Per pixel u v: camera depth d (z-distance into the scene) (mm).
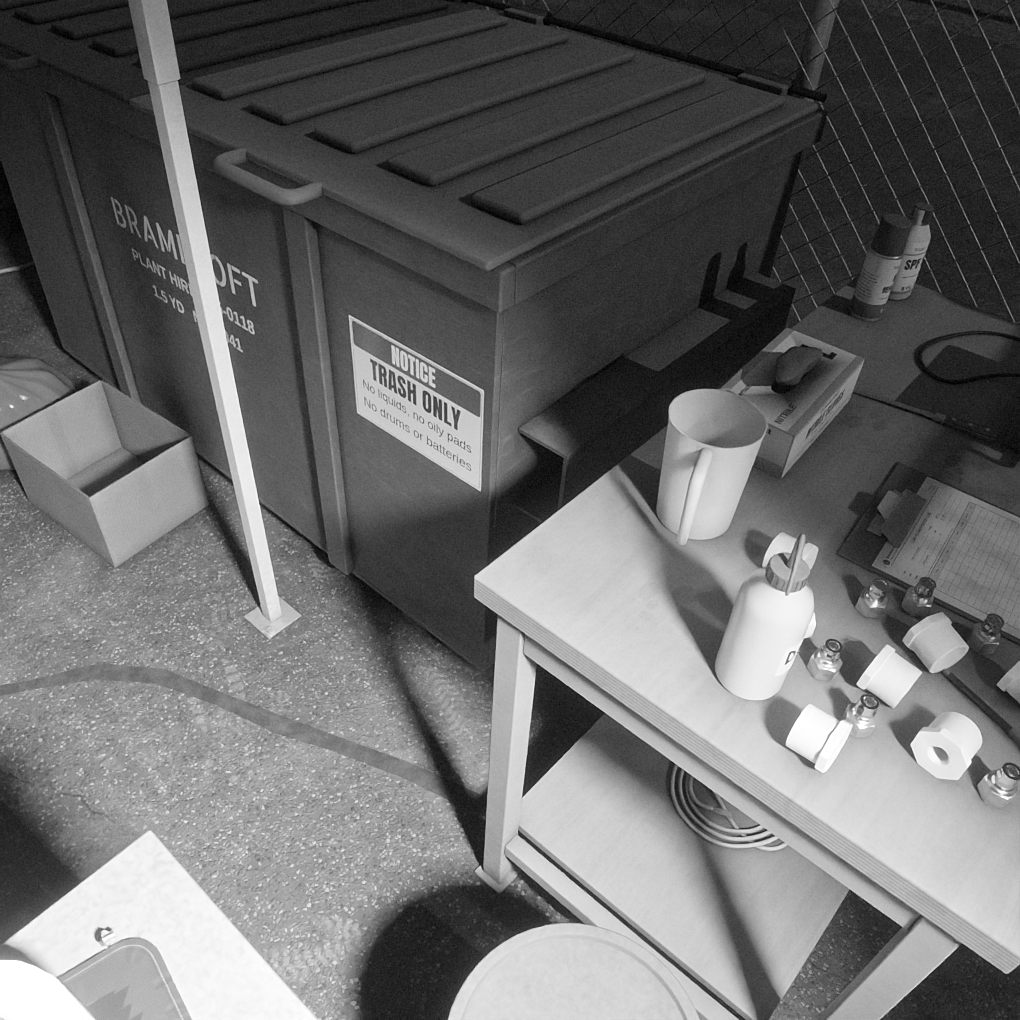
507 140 1346
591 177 1255
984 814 828
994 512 1142
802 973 1432
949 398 1336
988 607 1019
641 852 1402
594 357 1462
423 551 1663
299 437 1774
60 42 1711
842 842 816
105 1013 668
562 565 1046
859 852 807
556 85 1597
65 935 712
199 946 712
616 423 1414
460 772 1682
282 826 1585
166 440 2135
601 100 1502
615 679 936
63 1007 622
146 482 1986
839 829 813
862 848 801
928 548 1087
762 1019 1224
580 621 984
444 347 1308
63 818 1573
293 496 1935
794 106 1586
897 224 1380
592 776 1499
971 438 1264
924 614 1006
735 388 1197
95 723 1721
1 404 2115
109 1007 671
